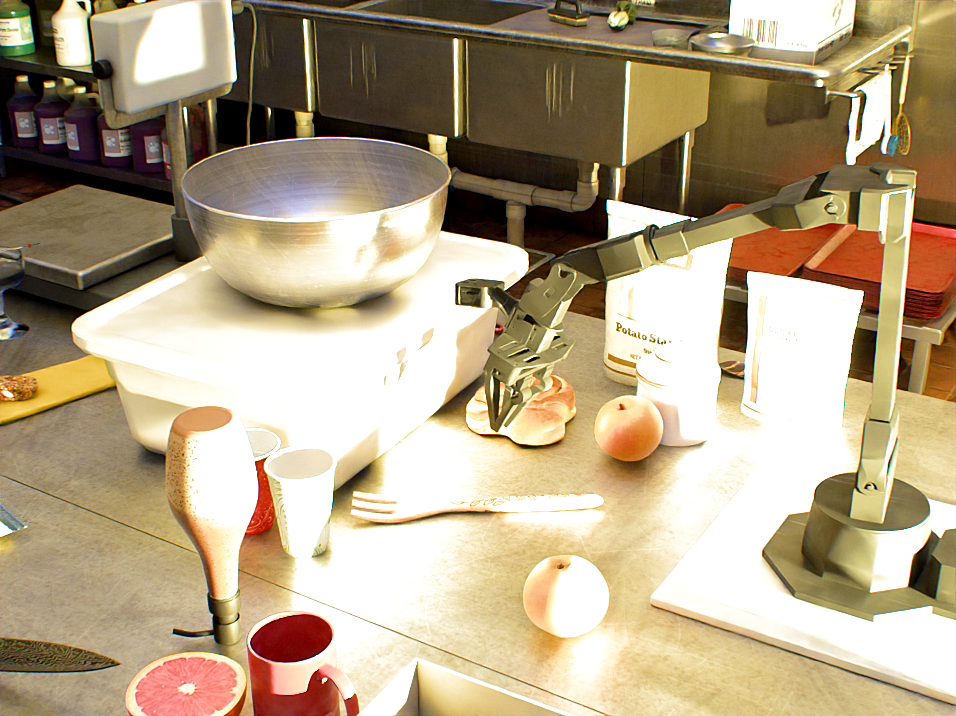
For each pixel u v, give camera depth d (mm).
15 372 1965
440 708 1256
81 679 1330
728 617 1398
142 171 5324
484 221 5239
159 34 2017
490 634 1395
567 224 5141
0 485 1672
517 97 4199
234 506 1284
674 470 1699
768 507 1594
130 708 1226
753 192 4684
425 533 1570
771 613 1404
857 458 1723
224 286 1794
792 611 1406
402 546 1545
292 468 1542
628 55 3916
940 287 3836
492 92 4242
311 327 1671
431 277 1819
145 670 1276
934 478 1676
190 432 1259
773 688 1313
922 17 4159
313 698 1225
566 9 4387
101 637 1392
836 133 4446
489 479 1681
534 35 4055
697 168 4766
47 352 2027
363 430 1645
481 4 4860
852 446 1752
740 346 4181
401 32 4343
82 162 5471
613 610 1431
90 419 1831
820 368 1745
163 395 1650
